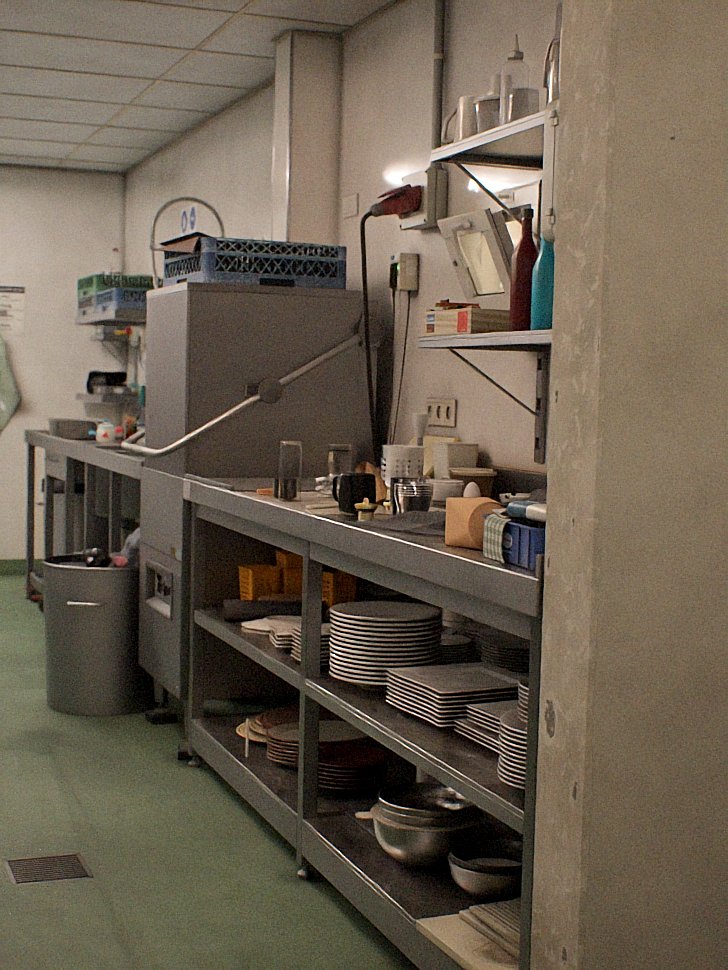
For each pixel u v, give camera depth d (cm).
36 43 556.3
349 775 370.3
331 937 319.2
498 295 402.7
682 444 223.8
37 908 331.8
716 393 225.3
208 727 446.2
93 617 520.7
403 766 406.1
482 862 310.7
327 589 451.4
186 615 461.4
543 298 326.3
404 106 477.9
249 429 466.5
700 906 231.6
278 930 322.5
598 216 217.3
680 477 224.1
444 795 333.9
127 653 525.0
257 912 333.2
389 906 301.0
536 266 327.3
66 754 469.5
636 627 223.2
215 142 700.3
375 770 379.6
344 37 530.6
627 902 226.4
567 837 226.5
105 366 904.5
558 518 229.2
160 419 490.1
